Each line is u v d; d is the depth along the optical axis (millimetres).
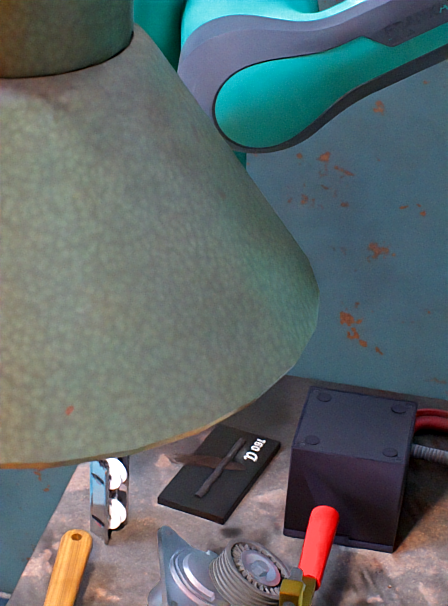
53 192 551
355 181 1536
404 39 908
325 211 1562
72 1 548
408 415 1170
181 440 1278
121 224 561
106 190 560
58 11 547
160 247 570
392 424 1158
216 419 573
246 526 1180
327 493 1140
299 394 1348
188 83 925
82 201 555
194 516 1188
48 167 552
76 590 1054
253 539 1166
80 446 547
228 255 595
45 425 544
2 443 542
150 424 558
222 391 577
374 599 1109
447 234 1543
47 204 550
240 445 1259
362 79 923
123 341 556
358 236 1568
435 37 912
